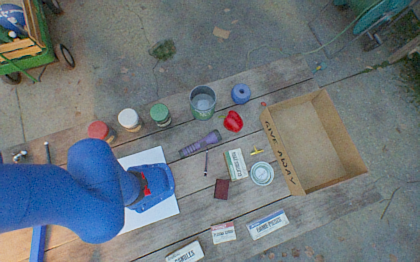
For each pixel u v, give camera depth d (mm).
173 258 772
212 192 880
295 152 928
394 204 1658
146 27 2043
